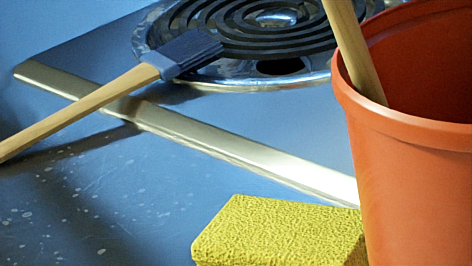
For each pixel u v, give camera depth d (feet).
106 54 3.720
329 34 3.573
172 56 3.497
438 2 2.298
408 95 2.315
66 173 3.224
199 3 3.867
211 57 3.658
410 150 1.938
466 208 1.934
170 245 2.886
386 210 2.044
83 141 3.363
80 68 3.654
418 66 2.309
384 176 2.010
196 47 3.520
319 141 3.138
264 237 2.643
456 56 2.327
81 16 4.109
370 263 2.198
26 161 3.301
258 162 3.132
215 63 3.839
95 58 3.704
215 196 3.051
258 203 2.762
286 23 3.707
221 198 3.040
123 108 3.455
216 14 4.021
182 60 3.477
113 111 3.472
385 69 2.266
